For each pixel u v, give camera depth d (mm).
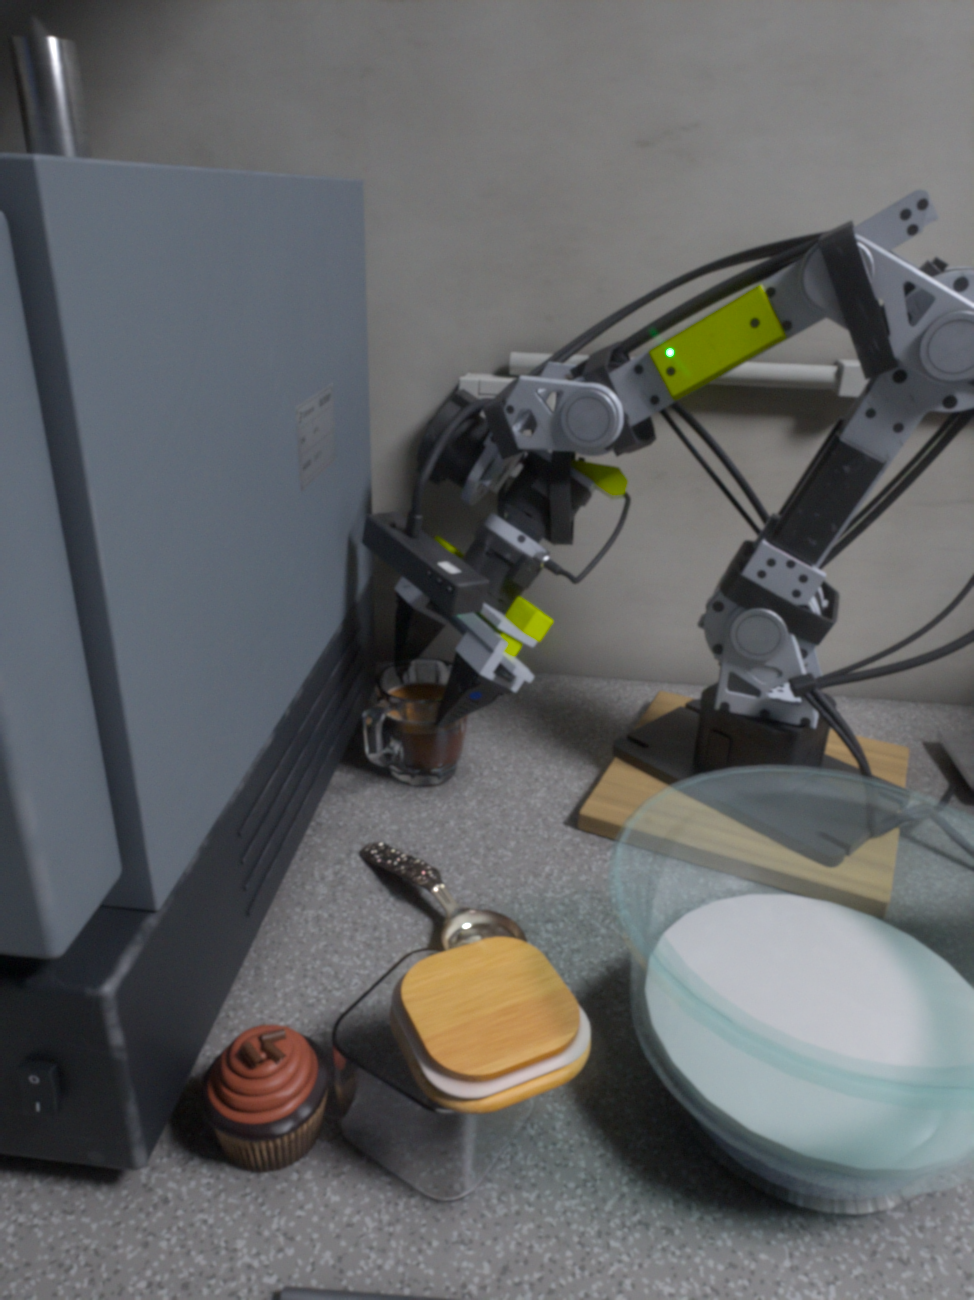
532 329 849
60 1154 456
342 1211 464
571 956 623
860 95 744
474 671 708
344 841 727
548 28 750
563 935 640
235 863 549
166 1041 469
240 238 487
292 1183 476
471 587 667
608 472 733
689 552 920
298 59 780
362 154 805
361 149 803
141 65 796
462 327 855
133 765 413
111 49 794
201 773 488
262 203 514
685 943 543
